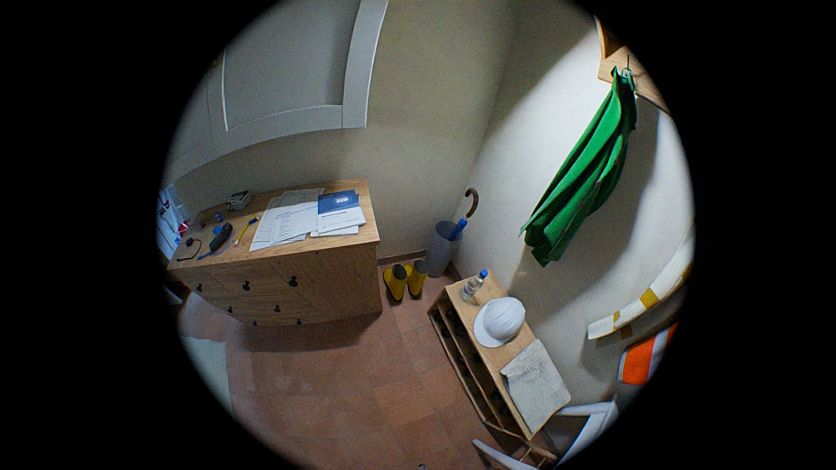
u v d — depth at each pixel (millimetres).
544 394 294
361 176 678
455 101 570
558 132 392
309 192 502
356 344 743
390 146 633
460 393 601
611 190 249
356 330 812
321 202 455
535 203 574
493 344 517
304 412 276
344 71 228
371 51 208
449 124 653
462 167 881
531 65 345
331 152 534
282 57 110
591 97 204
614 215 259
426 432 376
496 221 810
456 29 289
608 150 186
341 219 420
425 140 676
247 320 416
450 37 320
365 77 259
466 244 1092
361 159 619
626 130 118
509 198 706
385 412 452
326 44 147
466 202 1030
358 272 505
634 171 159
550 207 379
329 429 253
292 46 102
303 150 464
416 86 471
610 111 134
